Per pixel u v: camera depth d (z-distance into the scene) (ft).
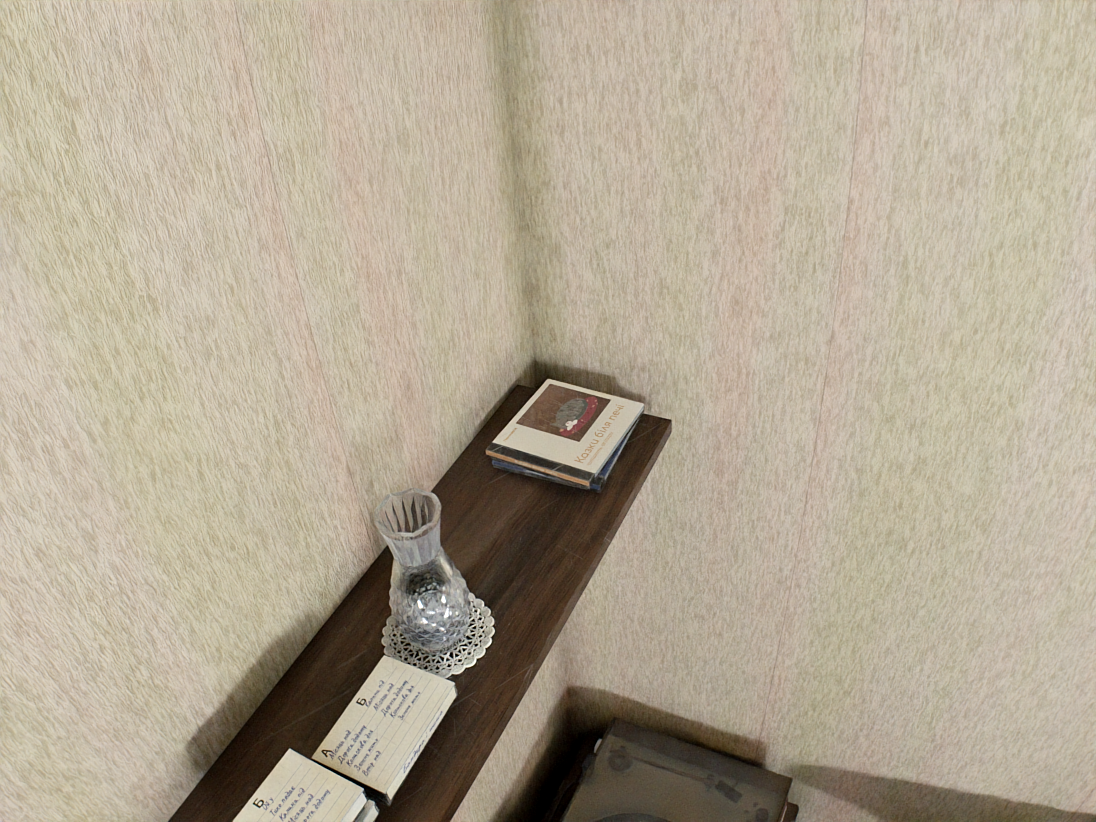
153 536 1.803
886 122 2.337
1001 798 3.861
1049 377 2.546
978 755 3.746
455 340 2.885
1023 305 2.455
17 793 1.527
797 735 4.262
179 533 1.879
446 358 2.856
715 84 2.507
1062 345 2.464
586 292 3.203
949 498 2.999
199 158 1.694
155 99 1.545
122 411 1.656
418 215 2.512
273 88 1.839
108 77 1.428
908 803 4.214
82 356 1.533
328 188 2.108
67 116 1.371
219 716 2.122
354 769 1.986
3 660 1.464
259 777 2.089
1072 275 2.324
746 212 2.720
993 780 3.806
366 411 2.491
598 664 4.656
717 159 2.655
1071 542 2.851
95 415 1.592
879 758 4.085
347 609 2.545
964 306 2.554
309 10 1.873
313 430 2.277
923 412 2.847
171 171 1.633
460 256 2.792
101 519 1.654
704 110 2.575
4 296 1.342
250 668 2.213
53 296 1.440
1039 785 3.682
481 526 2.794
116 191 1.518
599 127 2.771
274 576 2.242
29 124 1.303
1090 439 2.593
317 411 2.276
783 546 3.517
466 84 2.579
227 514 2.022
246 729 2.211
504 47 2.732
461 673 2.335
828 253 2.672
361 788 1.827
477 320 2.997
